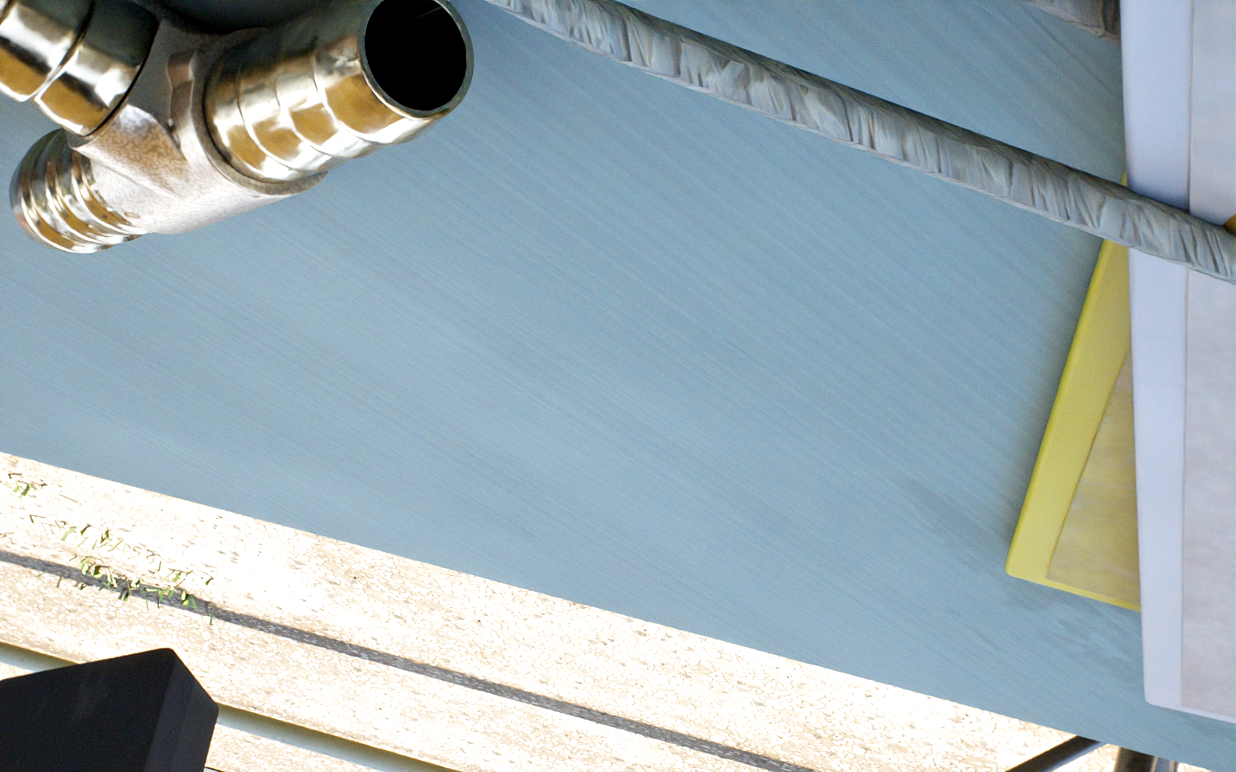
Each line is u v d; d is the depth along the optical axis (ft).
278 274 0.918
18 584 16.195
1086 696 1.101
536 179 0.756
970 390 0.803
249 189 0.698
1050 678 1.093
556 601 11.891
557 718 14.603
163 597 15.016
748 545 1.051
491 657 13.588
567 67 0.676
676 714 13.421
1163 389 0.653
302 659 15.468
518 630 12.746
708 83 0.551
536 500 1.092
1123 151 0.619
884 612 1.080
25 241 0.979
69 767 0.598
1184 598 0.806
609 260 0.798
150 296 0.994
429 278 0.869
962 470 0.877
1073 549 0.875
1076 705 1.121
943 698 1.187
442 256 0.844
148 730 0.596
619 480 1.023
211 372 1.068
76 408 1.202
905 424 0.852
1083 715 1.133
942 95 0.622
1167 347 0.627
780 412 0.882
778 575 1.080
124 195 0.742
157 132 0.700
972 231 0.691
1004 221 0.678
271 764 20.315
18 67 0.686
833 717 12.273
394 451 1.092
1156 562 0.785
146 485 1.308
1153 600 0.822
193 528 12.955
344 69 0.629
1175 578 0.794
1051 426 0.777
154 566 14.219
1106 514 0.830
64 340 1.095
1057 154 0.632
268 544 12.742
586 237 0.786
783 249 0.745
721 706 12.876
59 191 0.787
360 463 1.129
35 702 0.627
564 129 0.715
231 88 0.681
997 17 0.578
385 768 14.415
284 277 0.919
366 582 12.839
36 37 0.682
